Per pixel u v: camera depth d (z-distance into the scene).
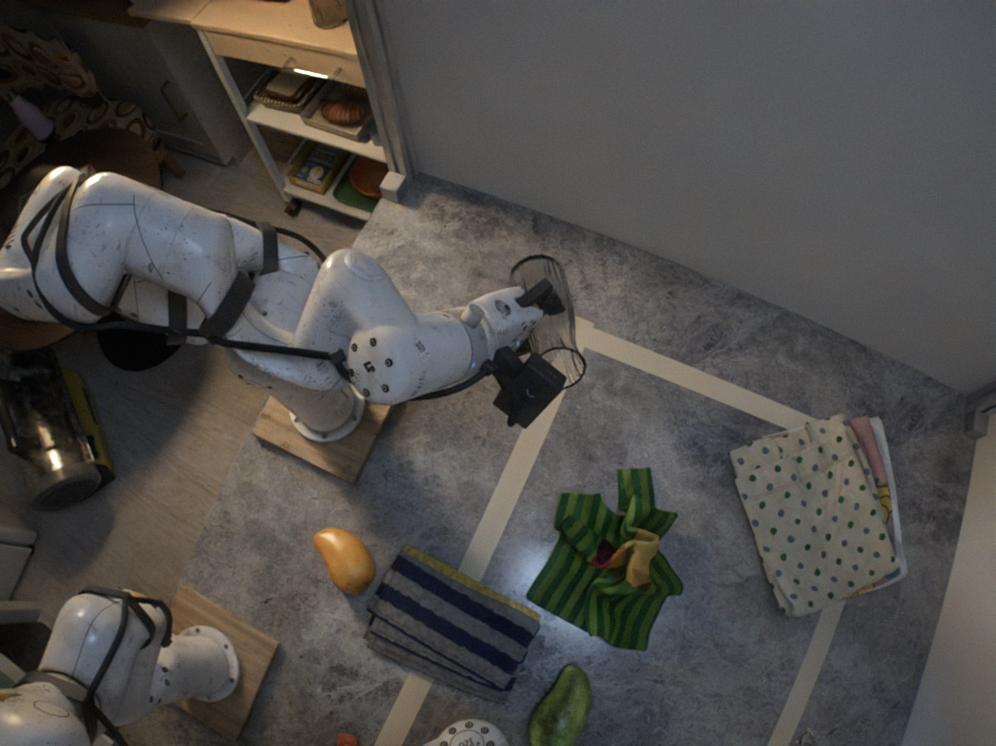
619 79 0.754
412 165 1.121
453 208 1.130
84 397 1.681
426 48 0.839
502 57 0.801
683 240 1.014
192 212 0.524
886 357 1.019
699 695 0.845
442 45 0.821
